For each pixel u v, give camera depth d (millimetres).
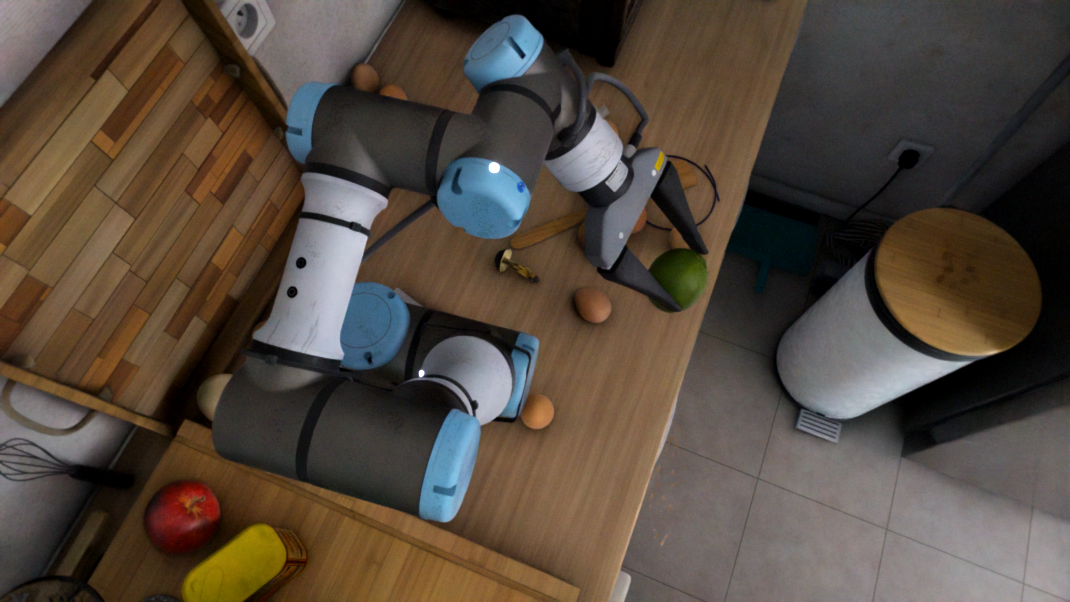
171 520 683
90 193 636
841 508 1668
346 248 463
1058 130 1438
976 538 1638
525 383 652
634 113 1019
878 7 1348
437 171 454
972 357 1210
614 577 772
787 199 1988
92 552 787
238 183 821
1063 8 1211
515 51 479
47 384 620
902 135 1616
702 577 1612
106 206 657
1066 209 1342
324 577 727
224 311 873
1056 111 1399
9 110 542
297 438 427
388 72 1055
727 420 1755
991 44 1324
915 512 1663
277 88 805
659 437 832
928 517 1658
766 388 1787
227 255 843
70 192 617
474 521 797
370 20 1039
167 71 673
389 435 425
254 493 762
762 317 1863
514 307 901
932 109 1516
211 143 760
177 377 829
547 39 1020
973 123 1506
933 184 1720
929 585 1599
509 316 896
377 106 459
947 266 1248
